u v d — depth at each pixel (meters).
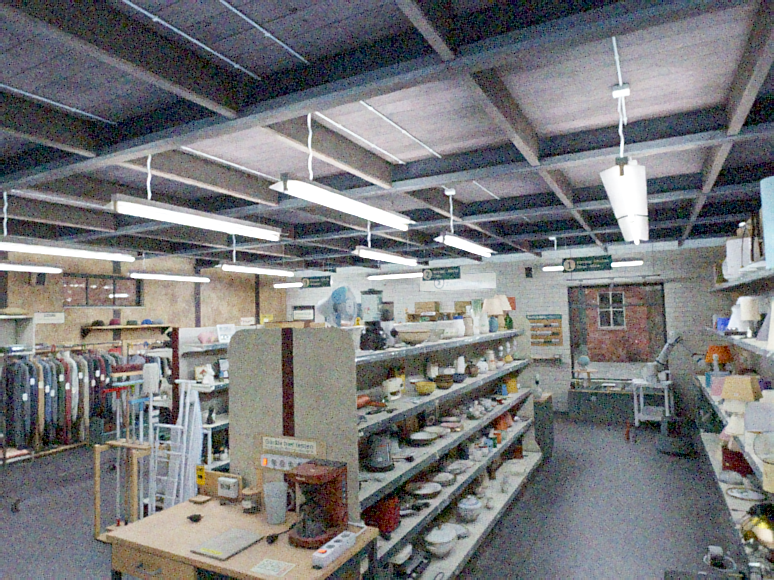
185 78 2.261
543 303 9.543
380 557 2.636
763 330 3.673
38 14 1.712
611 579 3.448
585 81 2.712
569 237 8.351
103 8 1.925
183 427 4.237
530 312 9.648
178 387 4.493
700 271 8.388
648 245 8.759
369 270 11.307
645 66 2.559
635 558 3.729
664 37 2.287
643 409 7.698
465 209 5.622
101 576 3.672
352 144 3.538
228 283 10.687
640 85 2.776
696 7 1.710
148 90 2.676
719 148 3.384
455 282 10.355
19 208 4.779
